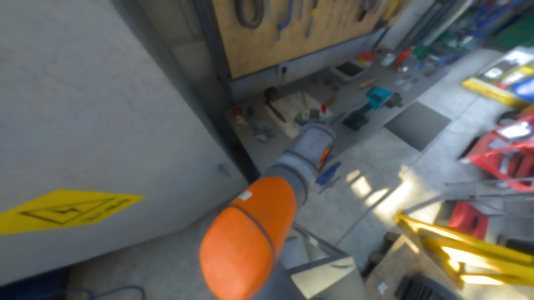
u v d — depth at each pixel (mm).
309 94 945
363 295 386
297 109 854
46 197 229
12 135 151
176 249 1107
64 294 954
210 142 374
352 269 416
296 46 752
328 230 1192
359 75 1018
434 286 794
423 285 826
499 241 1147
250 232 145
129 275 1019
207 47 635
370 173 1490
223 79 687
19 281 765
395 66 1172
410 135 1781
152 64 171
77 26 121
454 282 1018
